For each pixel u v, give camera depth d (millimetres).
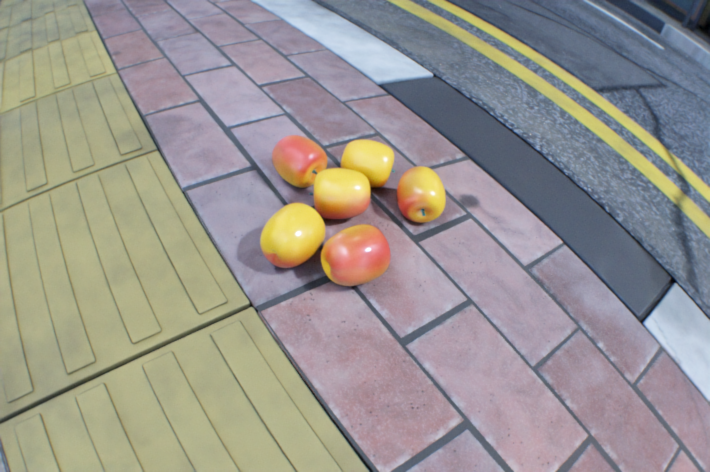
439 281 522
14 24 836
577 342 509
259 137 628
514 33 1253
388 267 519
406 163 655
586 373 482
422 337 471
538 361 483
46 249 433
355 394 416
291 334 442
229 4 989
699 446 445
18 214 457
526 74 1020
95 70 690
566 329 517
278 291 469
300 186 555
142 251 466
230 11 954
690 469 423
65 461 311
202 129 618
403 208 549
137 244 471
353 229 463
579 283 573
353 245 450
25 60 697
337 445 384
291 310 459
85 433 333
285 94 718
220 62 761
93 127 586
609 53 1488
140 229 485
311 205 561
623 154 869
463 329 486
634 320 553
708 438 454
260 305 458
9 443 301
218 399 386
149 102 645
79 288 419
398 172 637
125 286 430
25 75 658
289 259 455
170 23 865
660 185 830
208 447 353
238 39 844
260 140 624
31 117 576
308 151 531
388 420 406
